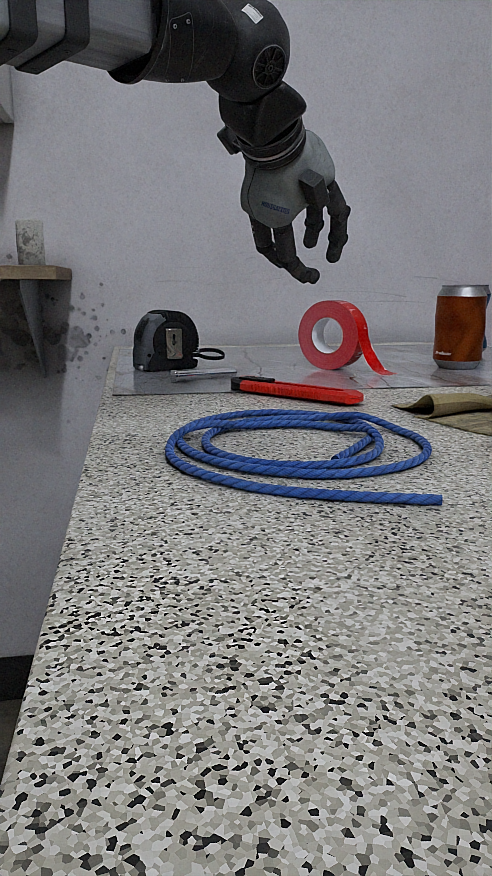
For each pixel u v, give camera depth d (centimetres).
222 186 119.2
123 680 19.8
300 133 56.3
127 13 40.6
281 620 23.4
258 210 60.7
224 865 13.6
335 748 17.0
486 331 135.0
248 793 15.5
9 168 112.5
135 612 23.9
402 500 35.3
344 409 61.7
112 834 14.3
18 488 125.9
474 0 119.1
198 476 39.6
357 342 84.4
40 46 39.0
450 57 120.7
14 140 111.6
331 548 29.7
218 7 44.2
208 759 16.6
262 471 40.3
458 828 14.5
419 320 131.9
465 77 122.1
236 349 113.6
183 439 47.8
